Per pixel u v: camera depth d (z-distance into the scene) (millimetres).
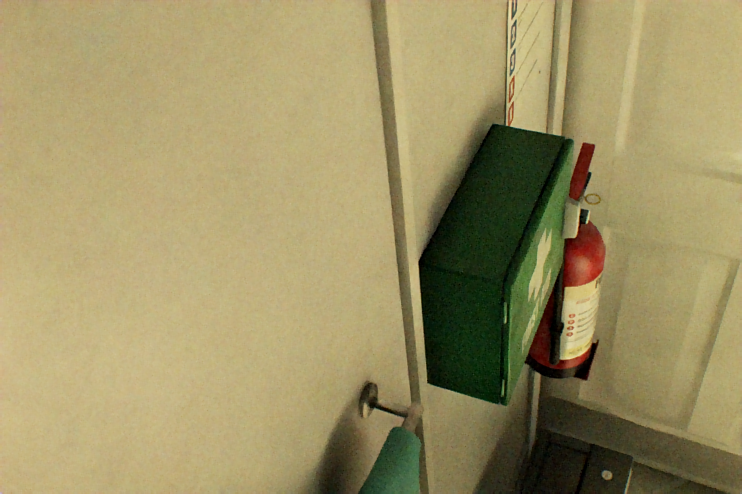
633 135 1707
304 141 689
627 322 2078
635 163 1738
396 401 1115
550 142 1200
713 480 2356
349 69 737
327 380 862
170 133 517
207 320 611
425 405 1199
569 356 1706
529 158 1179
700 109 1593
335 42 700
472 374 1178
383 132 847
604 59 1604
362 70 764
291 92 649
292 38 631
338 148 755
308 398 826
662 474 2435
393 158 866
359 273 877
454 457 1557
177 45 504
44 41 407
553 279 1329
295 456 829
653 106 1634
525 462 2456
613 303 2061
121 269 504
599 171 1791
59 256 451
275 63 616
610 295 2050
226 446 686
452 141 1077
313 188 725
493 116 1242
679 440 2299
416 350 1090
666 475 2432
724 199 1703
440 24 931
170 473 612
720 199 1708
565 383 2348
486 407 1744
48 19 406
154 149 506
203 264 588
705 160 1674
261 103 611
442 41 951
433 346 1169
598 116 1698
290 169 677
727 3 1434
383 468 906
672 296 1953
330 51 695
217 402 654
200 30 521
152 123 499
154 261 533
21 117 404
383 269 944
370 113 804
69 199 448
